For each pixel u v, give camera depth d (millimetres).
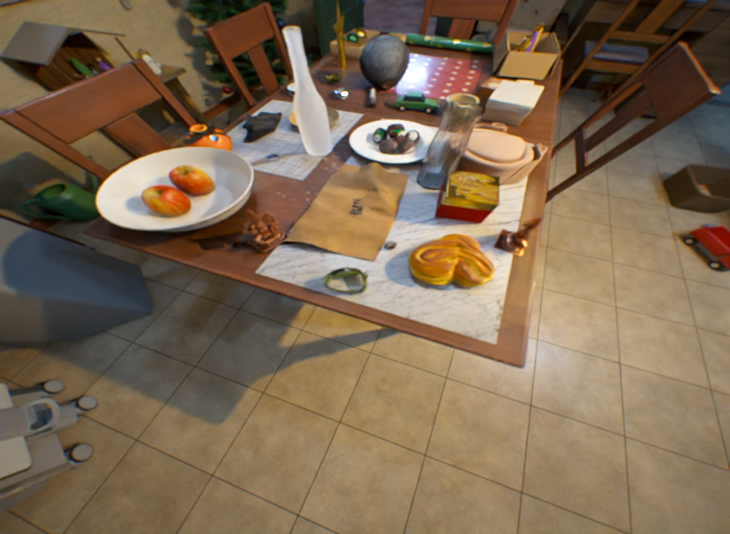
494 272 427
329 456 867
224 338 1086
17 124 518
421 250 435
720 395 965
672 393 969
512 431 904
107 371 1015
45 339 957
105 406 949
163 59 1585
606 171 1682
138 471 846
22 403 836
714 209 1427
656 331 1099
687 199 1422
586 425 914
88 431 907
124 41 1388
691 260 1298
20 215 1310
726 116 2053
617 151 727
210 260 472
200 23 1687
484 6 1040
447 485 825
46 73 1157
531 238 499
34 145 1252
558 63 949
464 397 963
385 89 838
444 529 770
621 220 1447
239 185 549
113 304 965
